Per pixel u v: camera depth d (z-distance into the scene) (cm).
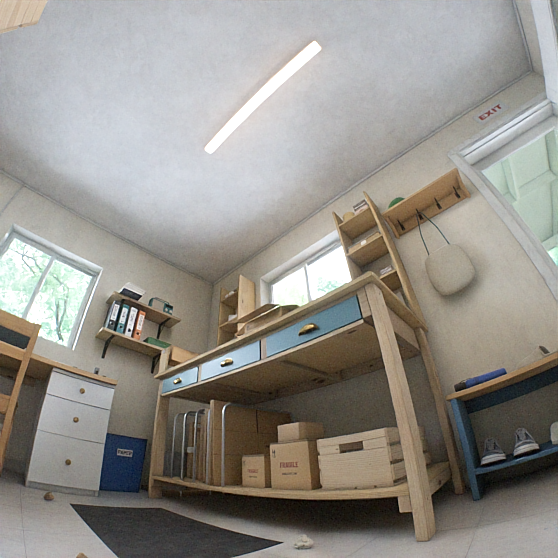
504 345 110.9
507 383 92.0
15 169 197.6
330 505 122.3
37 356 126.1
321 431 113.9
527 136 149.2
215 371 147.4
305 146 214.1
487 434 98.8
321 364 139.5
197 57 153.2
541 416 84.2
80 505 84.5
